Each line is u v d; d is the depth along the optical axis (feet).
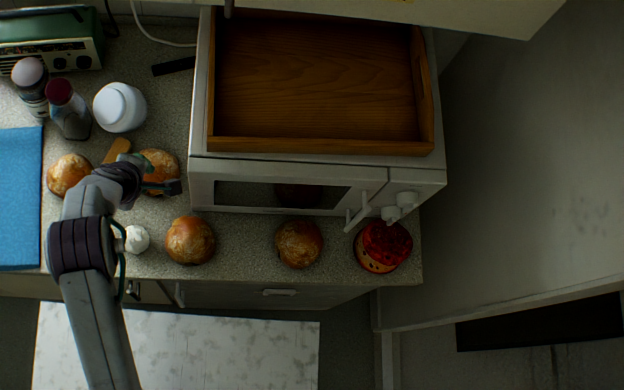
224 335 3.371
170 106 3.869
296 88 3.095
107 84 3.830
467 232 4.266
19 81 3.203
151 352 3.257
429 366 6.631
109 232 1.725
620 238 2.521
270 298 5.159
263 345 3.397
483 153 4.050
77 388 3.106
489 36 3.980
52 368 3.110
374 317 6.505
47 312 3.201
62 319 3.208
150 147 3.754
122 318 1.886
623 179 2.518
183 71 3.967
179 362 3.272
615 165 2.582
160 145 3.772
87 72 3.828
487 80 4.010
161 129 3.807
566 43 3.009
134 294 3.870
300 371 3.391
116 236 3.535
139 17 3.928
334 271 3.740
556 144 3.114
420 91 3.168
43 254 3.407
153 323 3.311
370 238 3.731
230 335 3.378
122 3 3.779
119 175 2.487
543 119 3.257
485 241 3.961
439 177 3.138
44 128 3.649
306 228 3.603
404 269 3.835
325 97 3.112
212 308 6.195
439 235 4.816
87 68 3.665
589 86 2.800
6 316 5.871
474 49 4.233
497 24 2.430
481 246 4.019
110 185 2.277
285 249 3.565
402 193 3.253
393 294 5.981
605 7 2.639
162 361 3.254
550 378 6.866
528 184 3.412
